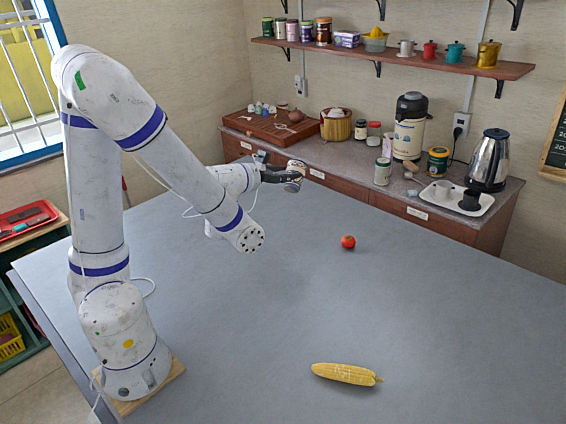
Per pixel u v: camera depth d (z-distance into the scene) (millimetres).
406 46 1925
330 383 1135
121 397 1104
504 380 1114
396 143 2116
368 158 2214
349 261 1560
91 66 794
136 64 2413
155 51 2467
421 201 1826
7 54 1997
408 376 1139
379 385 1122
